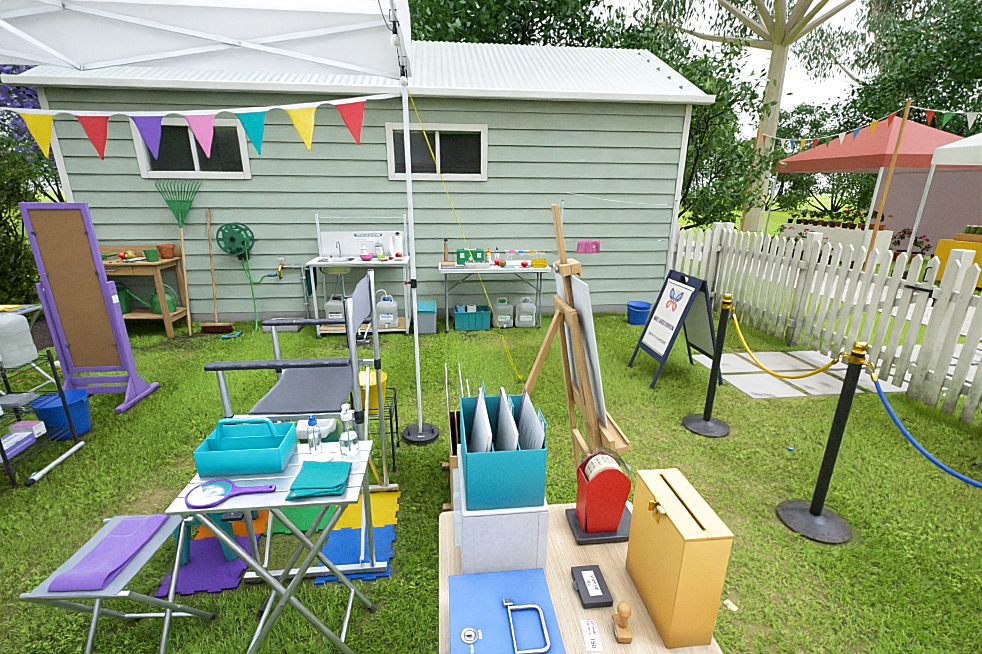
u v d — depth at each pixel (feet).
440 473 8.360
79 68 6.933
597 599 2.922
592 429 4.812
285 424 4.895
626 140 16.683
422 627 5.423
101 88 14.379
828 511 7.323
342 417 4.699
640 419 10.306
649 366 13.395
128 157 15.169
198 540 6.695
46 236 9.833
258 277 16.782
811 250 14.192
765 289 15.969
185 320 16.971
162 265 15.302
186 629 5.381
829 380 12.520
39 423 8.728
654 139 16.782
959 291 10.330
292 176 15.878
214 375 12.508
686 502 2.693
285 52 7.197
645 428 9.981
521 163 16.556
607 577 3.146
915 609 5.651
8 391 8.743
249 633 5.338
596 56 19.757
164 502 7.547
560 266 4.665
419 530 6.885
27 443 8.353
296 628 5.365
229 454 4.378
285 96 15.098
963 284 9.912
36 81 13.880
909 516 7.325
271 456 4.431
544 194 16.982
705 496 7.775
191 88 14.378
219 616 5.547
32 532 6.841
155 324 16.899
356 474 4.483
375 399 8.111
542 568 2.846
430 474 8.329
